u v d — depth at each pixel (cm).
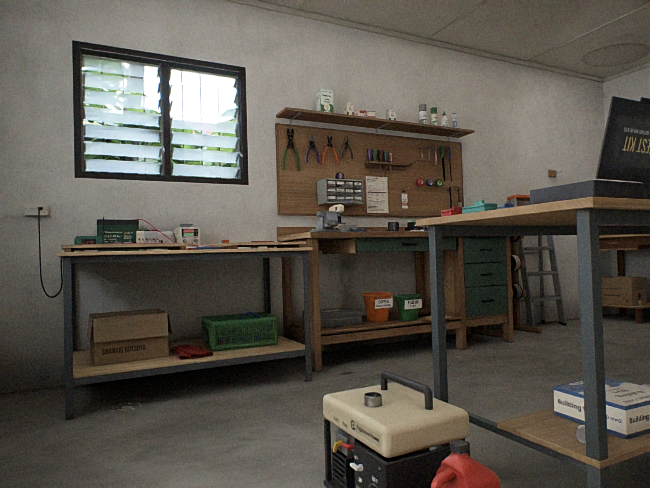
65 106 288.6
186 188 319.4
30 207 275.7
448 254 370.3
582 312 119.9
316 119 358.3
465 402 228.8
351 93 379.9
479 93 442.3
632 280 476.8
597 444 116.9
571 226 205.3
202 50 327.3
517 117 463.9
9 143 275.1
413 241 334.9
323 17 368.2
